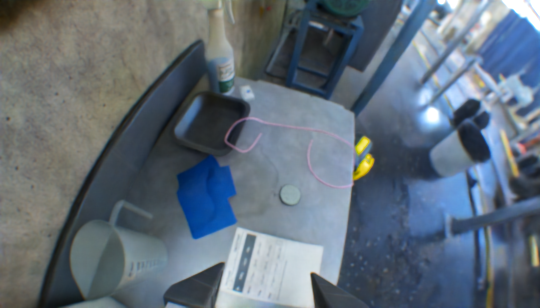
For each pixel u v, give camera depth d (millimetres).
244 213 389
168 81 403
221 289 310
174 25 368
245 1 686
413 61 2853
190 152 439
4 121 96
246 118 456
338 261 359
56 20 119
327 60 2221
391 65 931
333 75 1271
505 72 1374
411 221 1324
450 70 3288
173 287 87
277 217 393
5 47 70
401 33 763
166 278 304
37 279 147
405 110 1996
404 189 1462
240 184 417
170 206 373
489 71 1544
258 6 864
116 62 259
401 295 1030
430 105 2180
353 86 2028
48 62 135
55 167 192
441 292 1027
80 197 239
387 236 1249
